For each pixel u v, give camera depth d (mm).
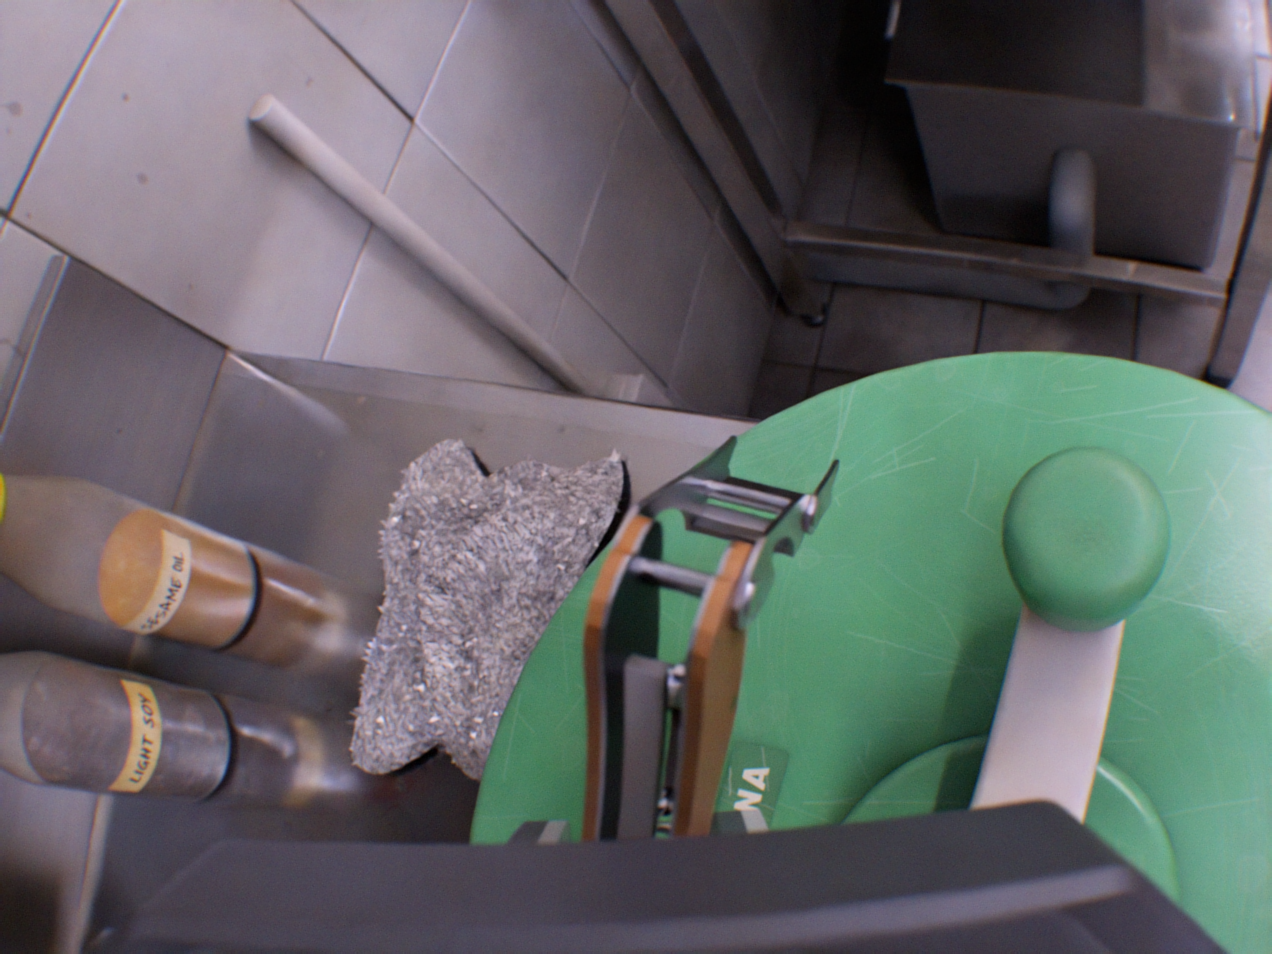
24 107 401
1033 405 234
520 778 255
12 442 418
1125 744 199
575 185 874
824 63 1426
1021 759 184
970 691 215
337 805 431
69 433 449
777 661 234
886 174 1376
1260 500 207
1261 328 1131
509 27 742
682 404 1158
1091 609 157
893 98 1405
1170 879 180
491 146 755
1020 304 1259
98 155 450
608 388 982
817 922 81
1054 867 84
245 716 462
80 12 413
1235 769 189
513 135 778
